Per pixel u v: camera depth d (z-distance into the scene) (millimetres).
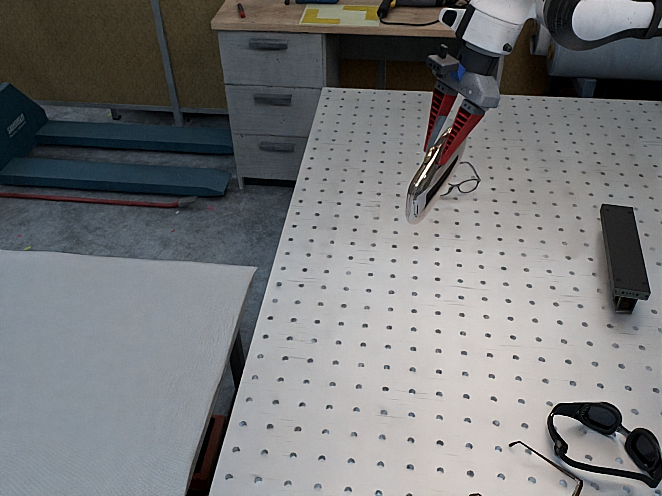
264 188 3066
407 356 1215
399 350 1227
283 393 1154
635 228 1376
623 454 1049
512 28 904
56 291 1434
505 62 3045
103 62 3325
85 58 3323
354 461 1050
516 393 1145
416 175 1040
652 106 1951
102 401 1203
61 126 3393
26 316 1377
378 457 1052
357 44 3034
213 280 1446
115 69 3343
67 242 2777
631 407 1119
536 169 1697
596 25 812
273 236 2785
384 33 2425
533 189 1627
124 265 1492
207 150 3256
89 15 3159
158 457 1110
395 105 1983
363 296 1341
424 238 1484
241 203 2976
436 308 1311
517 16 897
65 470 1094
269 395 1151
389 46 3020
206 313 1374
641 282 1247
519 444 1066
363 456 1054
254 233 2803
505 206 1574
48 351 1300
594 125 1869
